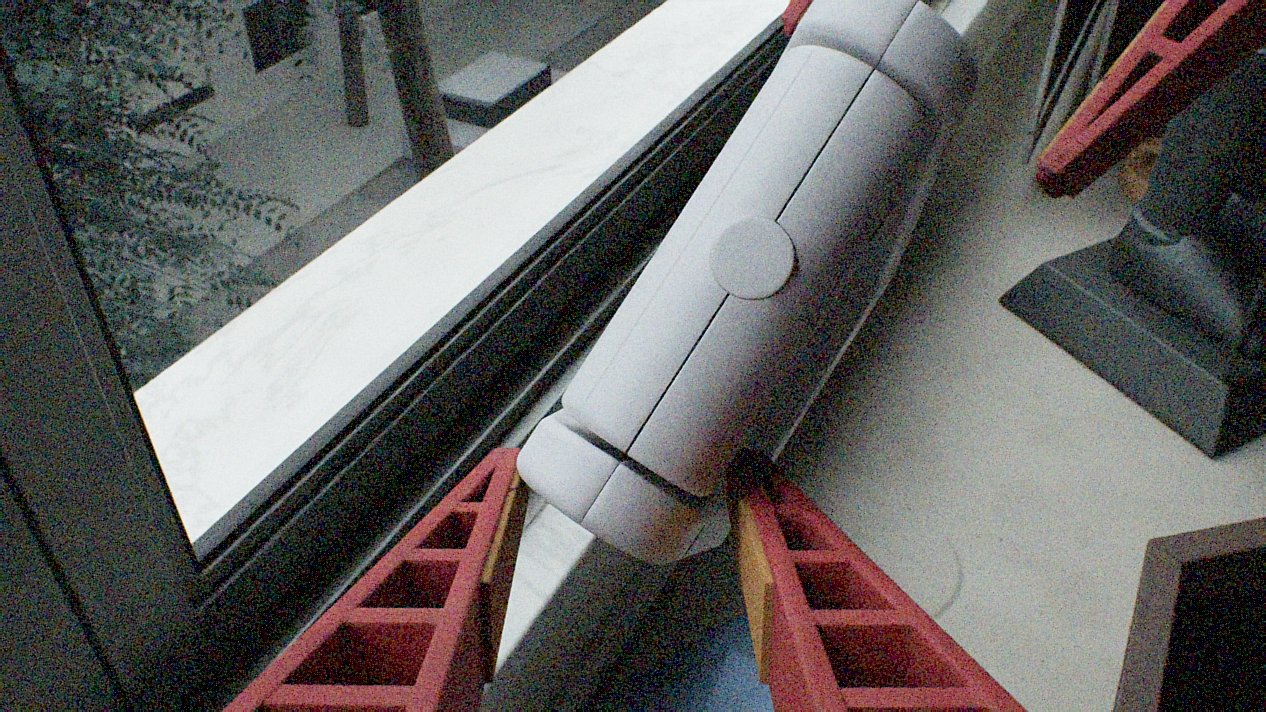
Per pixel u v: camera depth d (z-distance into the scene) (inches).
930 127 5.47
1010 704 3.60
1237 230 31.60
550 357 21.90
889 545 26.05
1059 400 30.19
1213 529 26.34
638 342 5.34
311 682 3.95
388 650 4.24
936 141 5.93
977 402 30.14
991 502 27.14
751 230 5.26
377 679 4.27
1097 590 24.92
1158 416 29.41
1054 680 23.02
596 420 5.30
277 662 3.87
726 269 5.25
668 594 24.92
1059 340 31.95
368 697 3.65
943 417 29.66
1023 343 32.23
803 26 5.64
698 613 24.49
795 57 5.51
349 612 4.27
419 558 4.81
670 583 25.17
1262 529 26.32
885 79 5.31
